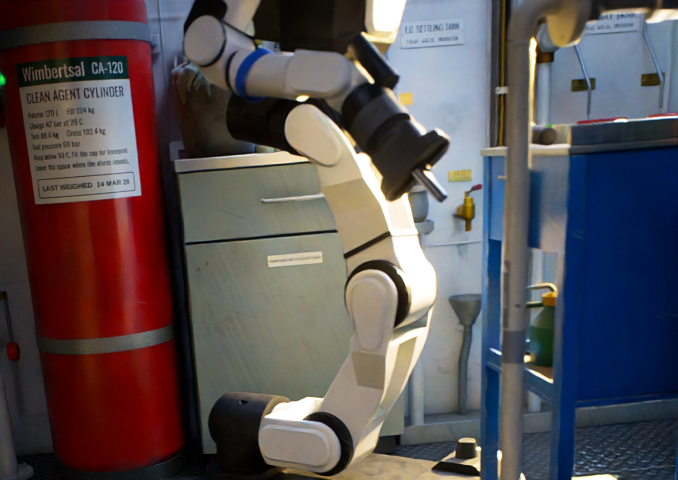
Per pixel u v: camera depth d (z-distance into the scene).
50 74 2.336
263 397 2.145
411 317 1.845
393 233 1.790
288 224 2.535
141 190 2.492
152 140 2.510
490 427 1.889
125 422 2.637
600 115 2.900
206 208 2.503
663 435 2.780
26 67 2.351
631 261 1.457
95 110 2.371
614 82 2.872
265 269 2.568
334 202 1.826
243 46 1.596
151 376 2.636
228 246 2.540
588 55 2.840
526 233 1.365
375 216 1.795
